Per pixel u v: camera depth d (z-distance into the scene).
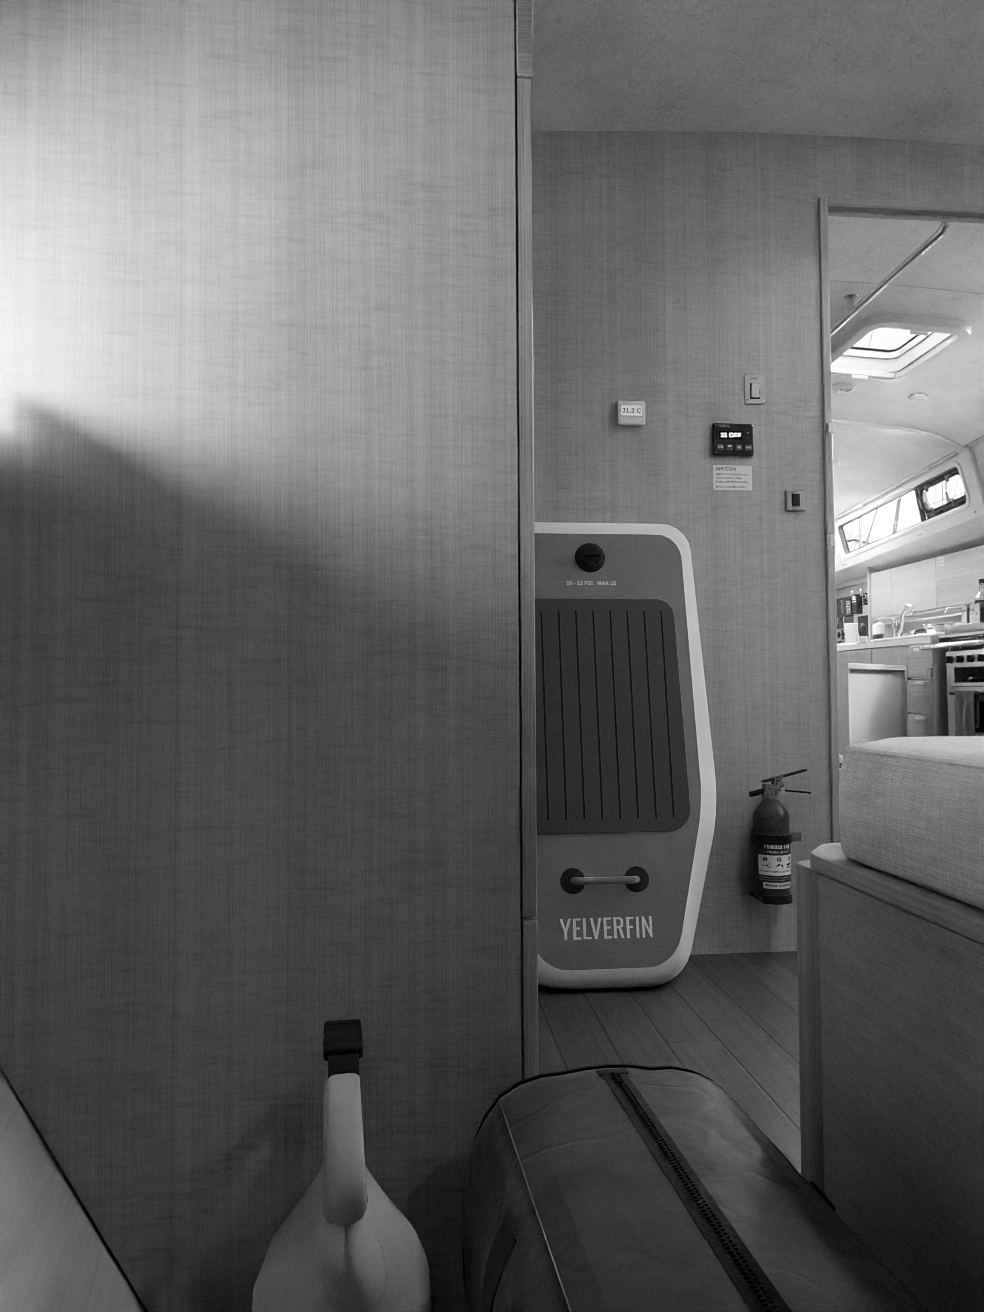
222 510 0.931
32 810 0.901
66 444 0.918
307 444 0.942
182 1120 0.903
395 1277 0.715
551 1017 1.765
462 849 0.941
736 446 2.223
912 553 5.521
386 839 0.934
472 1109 0.932
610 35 1.916
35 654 0.907
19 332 0.918
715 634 2.215
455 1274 0.923
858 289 3.128
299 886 0.923
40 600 0.909
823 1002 0.891
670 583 2.087
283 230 0.949
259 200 0.947
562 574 2.066
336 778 0.931
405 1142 0.924
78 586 0.914
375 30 0.967
